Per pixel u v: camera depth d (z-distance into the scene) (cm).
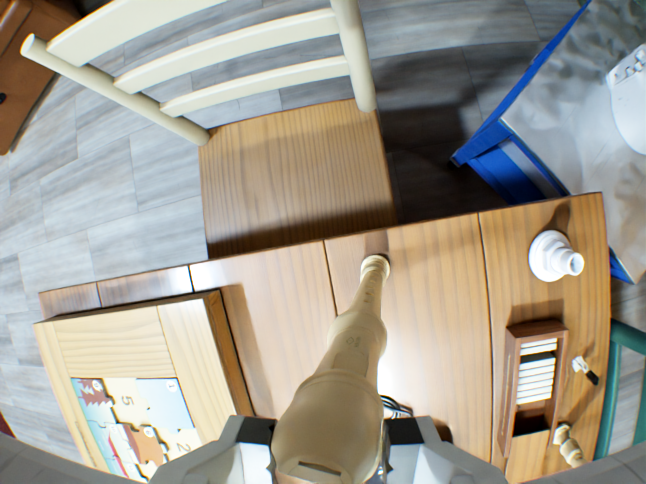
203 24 116.5
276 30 39.5
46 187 140.4
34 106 139.0
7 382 168.7
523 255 36.2
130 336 42.3
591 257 34.2
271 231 72.7
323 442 8.1
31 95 126.3
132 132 126.9
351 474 7.7
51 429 162.1
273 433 9.4
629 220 45.3
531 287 36.3
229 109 117.9
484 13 95.9
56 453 165.2
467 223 37.3
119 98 47.3
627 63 40.8
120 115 127.5
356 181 68.3
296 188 70.8
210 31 116.2
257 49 43.3
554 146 47.5
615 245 46.5
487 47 97.7
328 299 41.4
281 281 42.3
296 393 11.5
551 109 46.8
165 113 57.8
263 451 9.2
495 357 38.0
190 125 65.9
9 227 150.4
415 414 40.7
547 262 32.8
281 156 70.7
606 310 34.2
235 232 74.3
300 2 108.5
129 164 128.5
